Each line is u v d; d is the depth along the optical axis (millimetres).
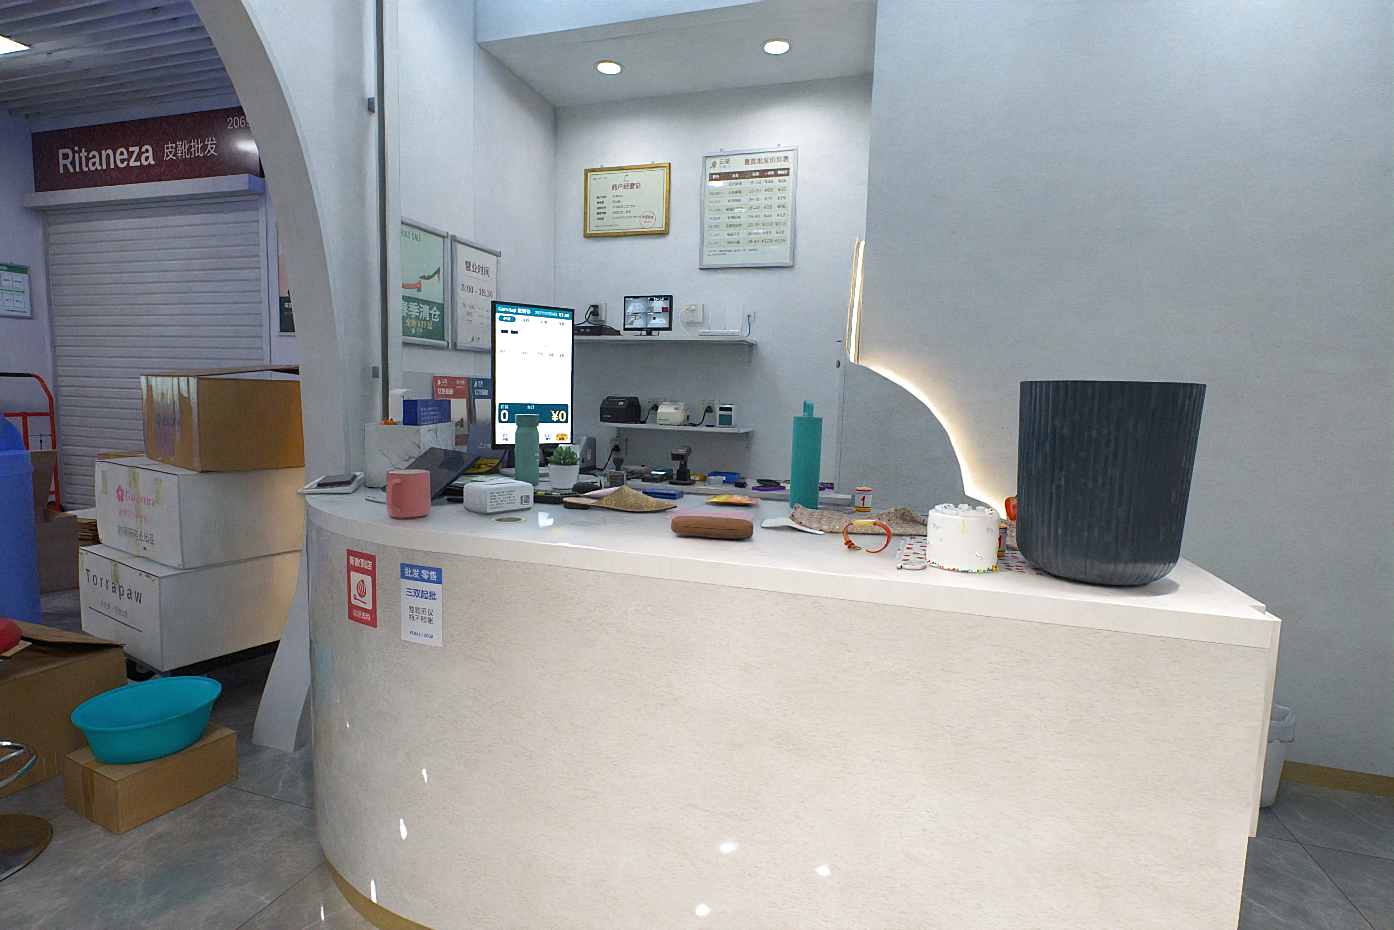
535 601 1250
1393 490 2056
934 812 1065
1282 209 2078
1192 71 2115
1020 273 2308
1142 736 968
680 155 3299
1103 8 2171
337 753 1509
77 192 4952
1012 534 1394
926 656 1048
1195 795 954
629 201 3390
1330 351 2072
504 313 2100
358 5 2260
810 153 3116
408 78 2494
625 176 3385
